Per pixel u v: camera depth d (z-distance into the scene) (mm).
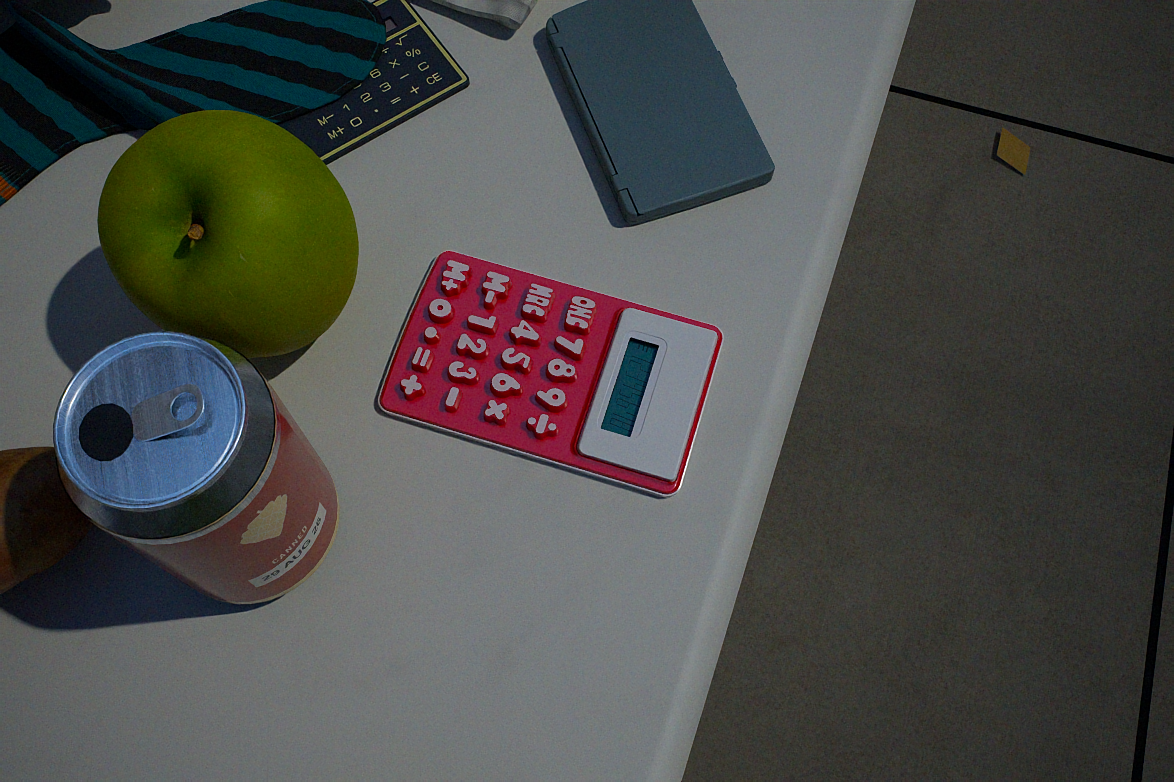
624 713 407
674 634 418
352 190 488
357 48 509
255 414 326
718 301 470
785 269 476
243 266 379
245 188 379
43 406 449
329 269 405
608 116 491
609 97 495
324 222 398
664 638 417
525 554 428
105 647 414
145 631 416
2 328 462
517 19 509
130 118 498
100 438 318
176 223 390
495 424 442
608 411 445
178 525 317
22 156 490
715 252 478
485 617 419
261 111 496
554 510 435
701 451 445
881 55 521
